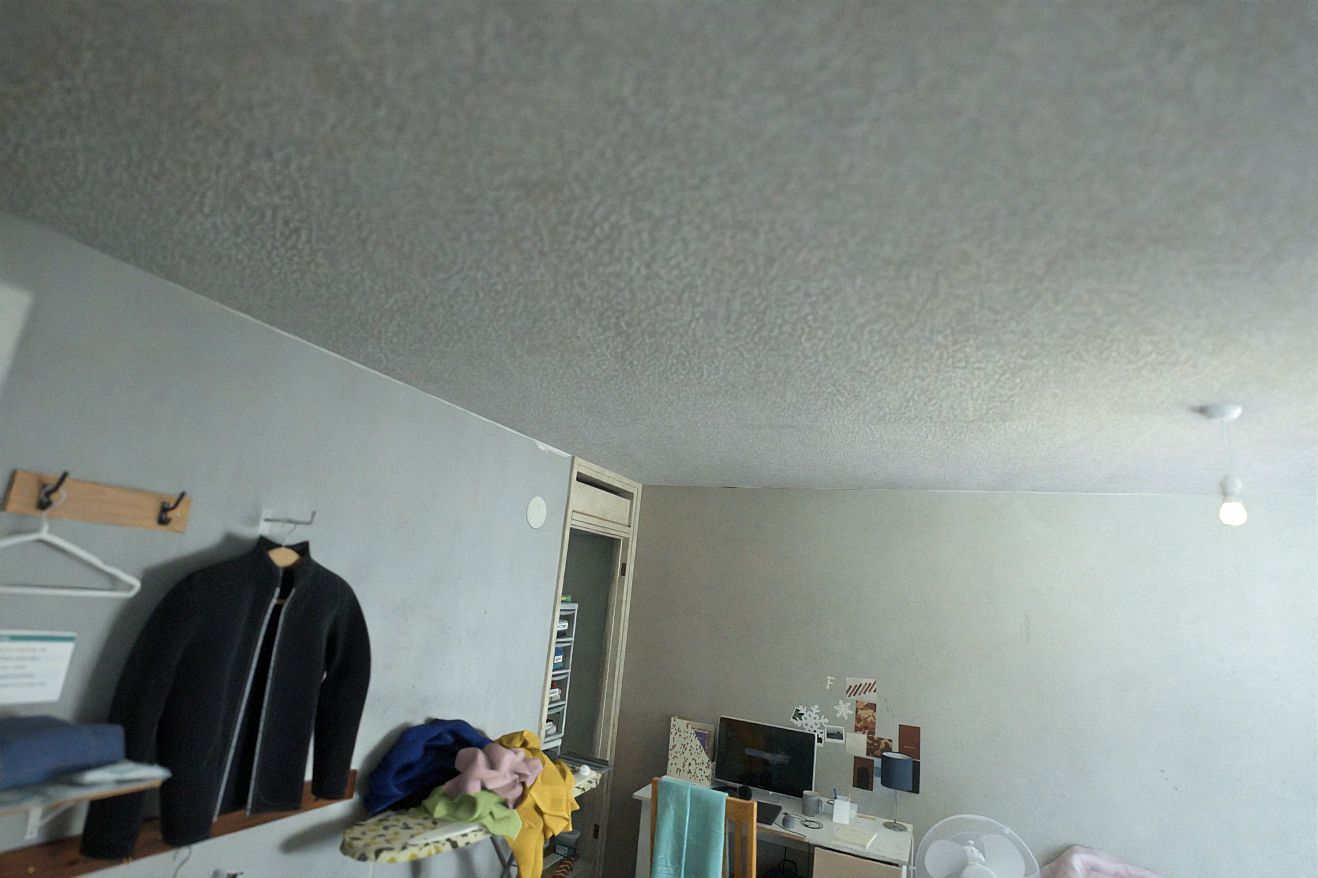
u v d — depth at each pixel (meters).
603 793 3.436
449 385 2.167
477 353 1.817
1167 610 2.644
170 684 1.363
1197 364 1.399
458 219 1.120
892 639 3.086
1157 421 1.811
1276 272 1.012
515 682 2.757
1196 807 2.439
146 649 1.363
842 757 3.049
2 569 1.214
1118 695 2.645
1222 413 1.627
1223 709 2.480
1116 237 0.975
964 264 1.103
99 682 1.364
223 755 1.498
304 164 0.995
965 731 2.857
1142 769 2.546
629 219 1.072
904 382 1.712
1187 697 2.541
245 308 1.634
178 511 1.510
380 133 0.907
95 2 0.705
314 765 1.750
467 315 1.548
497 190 1.023
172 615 1.392
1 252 1.213
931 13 0.637
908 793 2.892
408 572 2.208
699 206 1.015
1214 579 2.599
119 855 1.249
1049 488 2.874
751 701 3.300
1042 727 2.735
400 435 2.181
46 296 1.283
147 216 1.198
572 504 3.162
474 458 2.530
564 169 0.954
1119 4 0.600
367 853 1.694
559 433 2.734
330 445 1.926
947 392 1.755
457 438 2.441
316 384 1.883
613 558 3.762
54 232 1.293
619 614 3.656
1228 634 2.533
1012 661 2.847
